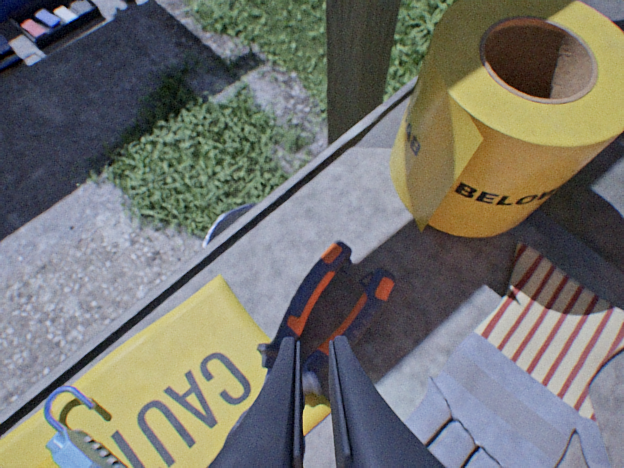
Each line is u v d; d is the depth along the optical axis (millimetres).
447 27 312
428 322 374
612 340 363
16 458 321
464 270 395
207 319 368
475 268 397
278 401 78
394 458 64
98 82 1679
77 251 1390
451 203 365
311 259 396
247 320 369
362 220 414
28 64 1705
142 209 1459
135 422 334
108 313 1311
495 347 360
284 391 81
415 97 344
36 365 1243
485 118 279
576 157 287
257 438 68
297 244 402
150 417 335
